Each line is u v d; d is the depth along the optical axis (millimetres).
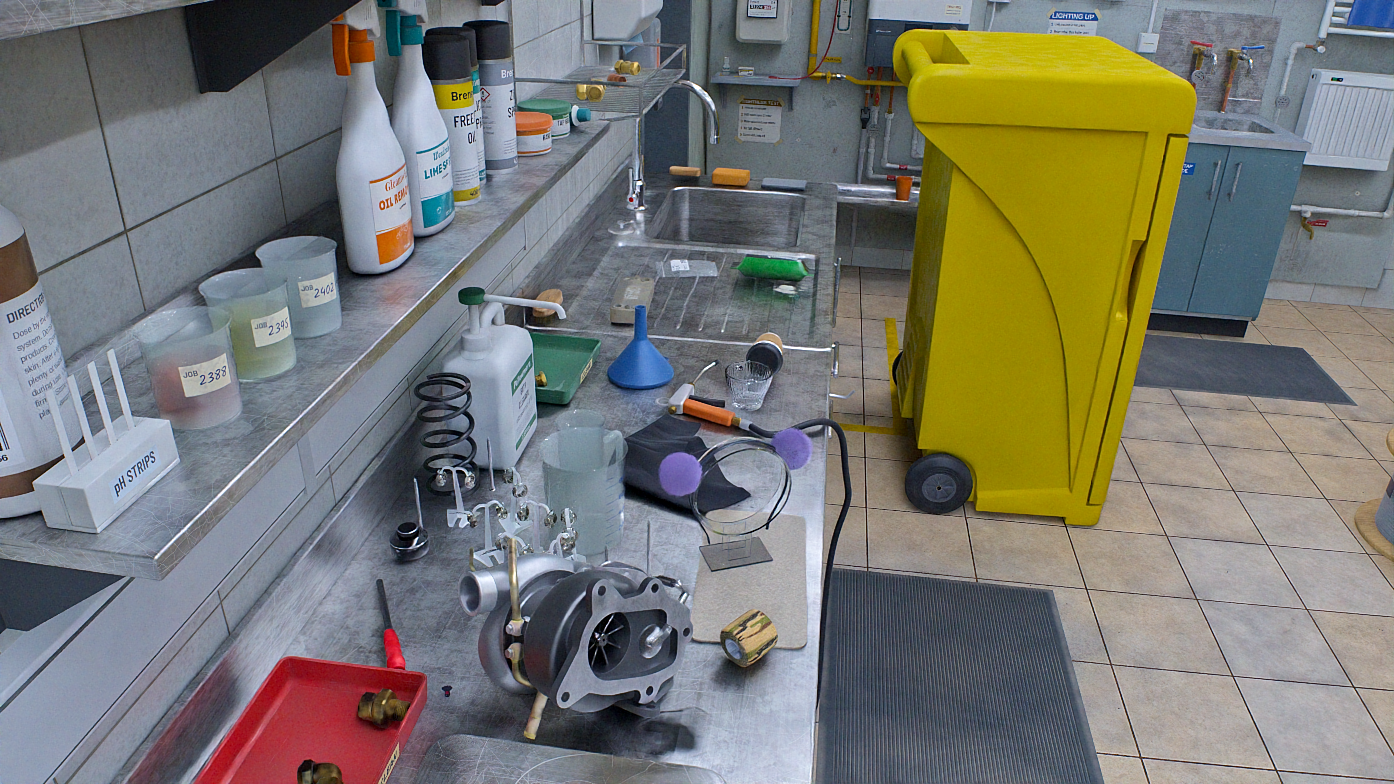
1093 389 2682
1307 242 4447
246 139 961
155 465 640
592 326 1937
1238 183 3830
